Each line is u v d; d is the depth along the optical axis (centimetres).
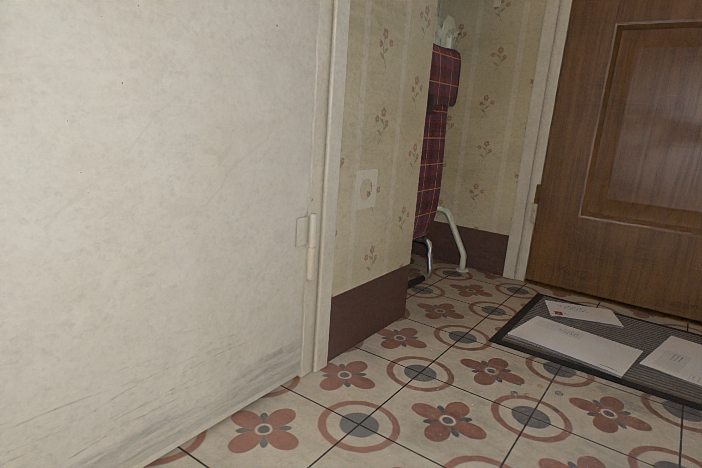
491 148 145.5
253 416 73.3
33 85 42.6
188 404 64.5
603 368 93.7
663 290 126.2
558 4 128.7
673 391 88.7
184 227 58.4
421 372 89.5
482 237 151.6
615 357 98.9
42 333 47.4
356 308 95.4
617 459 70.1
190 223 59.0
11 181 42.7
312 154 75.3
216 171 60.6
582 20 126.9
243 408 75.0
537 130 136.5
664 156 122.1
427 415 76.7
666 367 96.4
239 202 64.8
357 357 93.2
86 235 48.9
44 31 42.5
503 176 144.8
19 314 45.3
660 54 119.3
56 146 45.0
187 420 64.9
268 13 62.6
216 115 59.0
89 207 48.6
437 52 120.9
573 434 74.9
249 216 66.8
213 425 70.6
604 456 70.5
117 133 49.5
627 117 125.2
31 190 44.1
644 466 69.1
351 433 71.1
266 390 77.5
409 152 100.6
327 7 71.3
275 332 76.4
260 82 63.7
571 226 136.3
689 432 77.9
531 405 81.7
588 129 130.0
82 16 44.7
